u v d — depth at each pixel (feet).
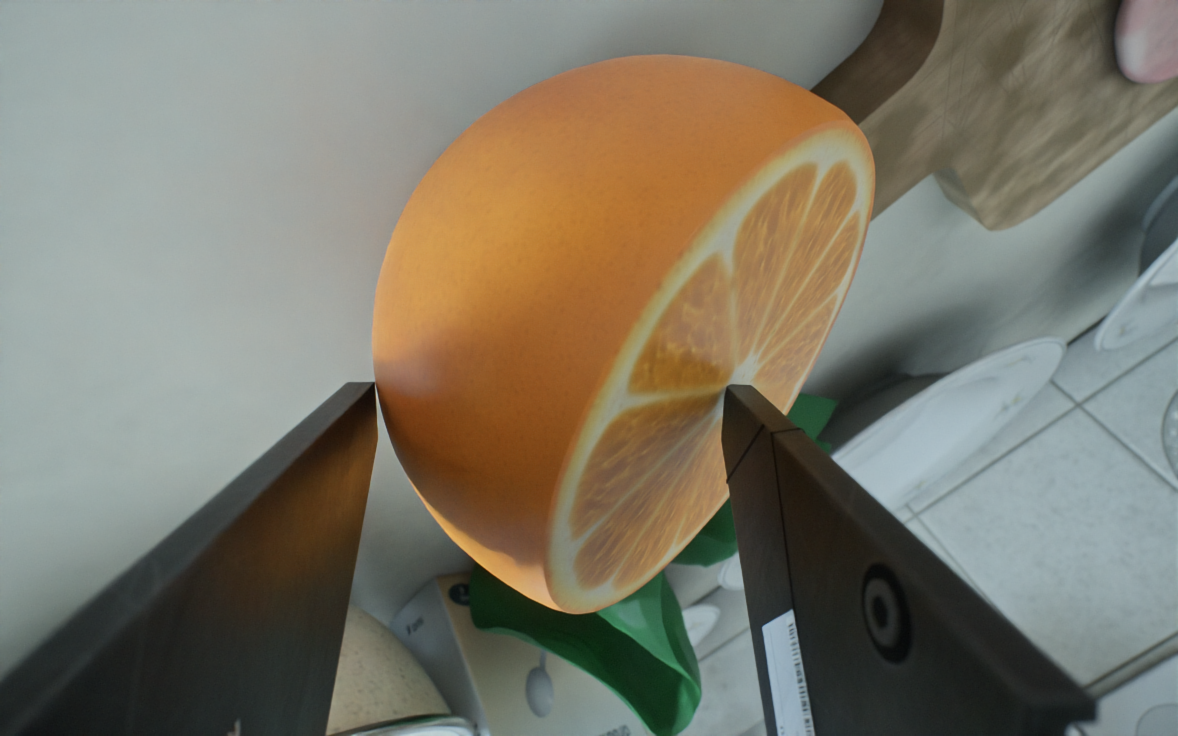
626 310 0.238
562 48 0.412
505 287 0.255
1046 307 1.340
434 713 0.606
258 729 0.210
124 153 0.339
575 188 0.253
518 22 0.386
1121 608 1.470
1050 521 1.587
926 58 0.490
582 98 0.284
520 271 0.253
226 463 0.548
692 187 0.246
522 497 0.264
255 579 0.207
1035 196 0.765
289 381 0.513
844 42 0.521
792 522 0.255
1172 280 1.261
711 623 1.507
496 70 0.402
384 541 0.772
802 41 0.500
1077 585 1.521
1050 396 1.678
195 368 0.461
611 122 0.267
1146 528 1.498
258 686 0.210
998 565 1.605
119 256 0.377
